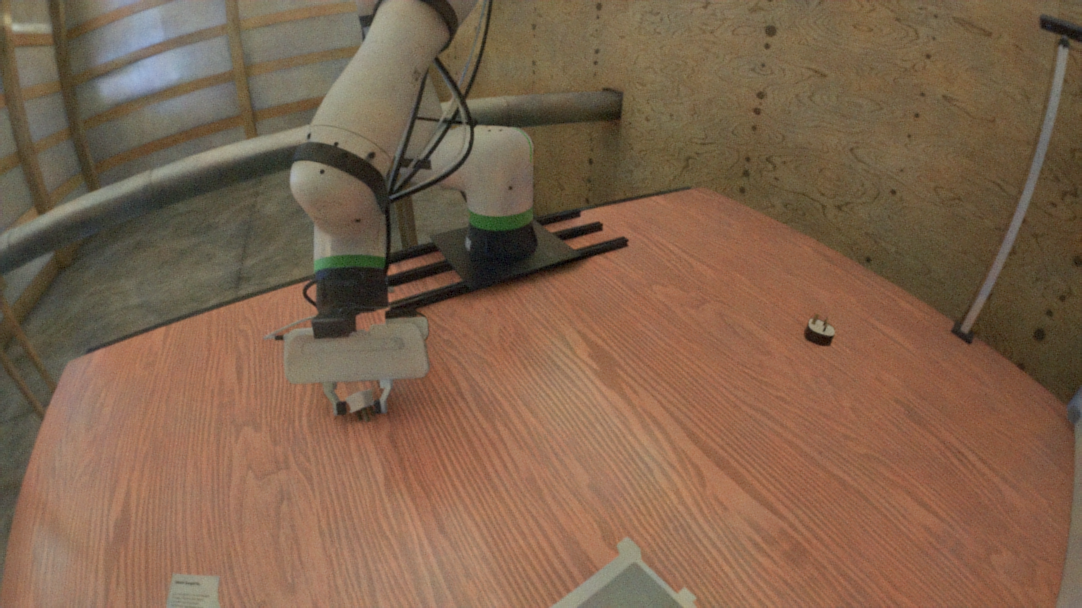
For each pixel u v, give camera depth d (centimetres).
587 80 215.5
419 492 44.7
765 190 145.3
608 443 51.3
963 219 83.0
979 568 28.3
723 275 86.1
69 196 281.4
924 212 94.0
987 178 73.0
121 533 31.8
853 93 102.3
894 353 64.0
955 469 41.5
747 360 63.9
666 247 96.0
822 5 98.2
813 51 108.4
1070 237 53.1
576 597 30.6
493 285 81.0
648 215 111.5
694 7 141.3
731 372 61.7
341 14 427.2
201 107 386.9
